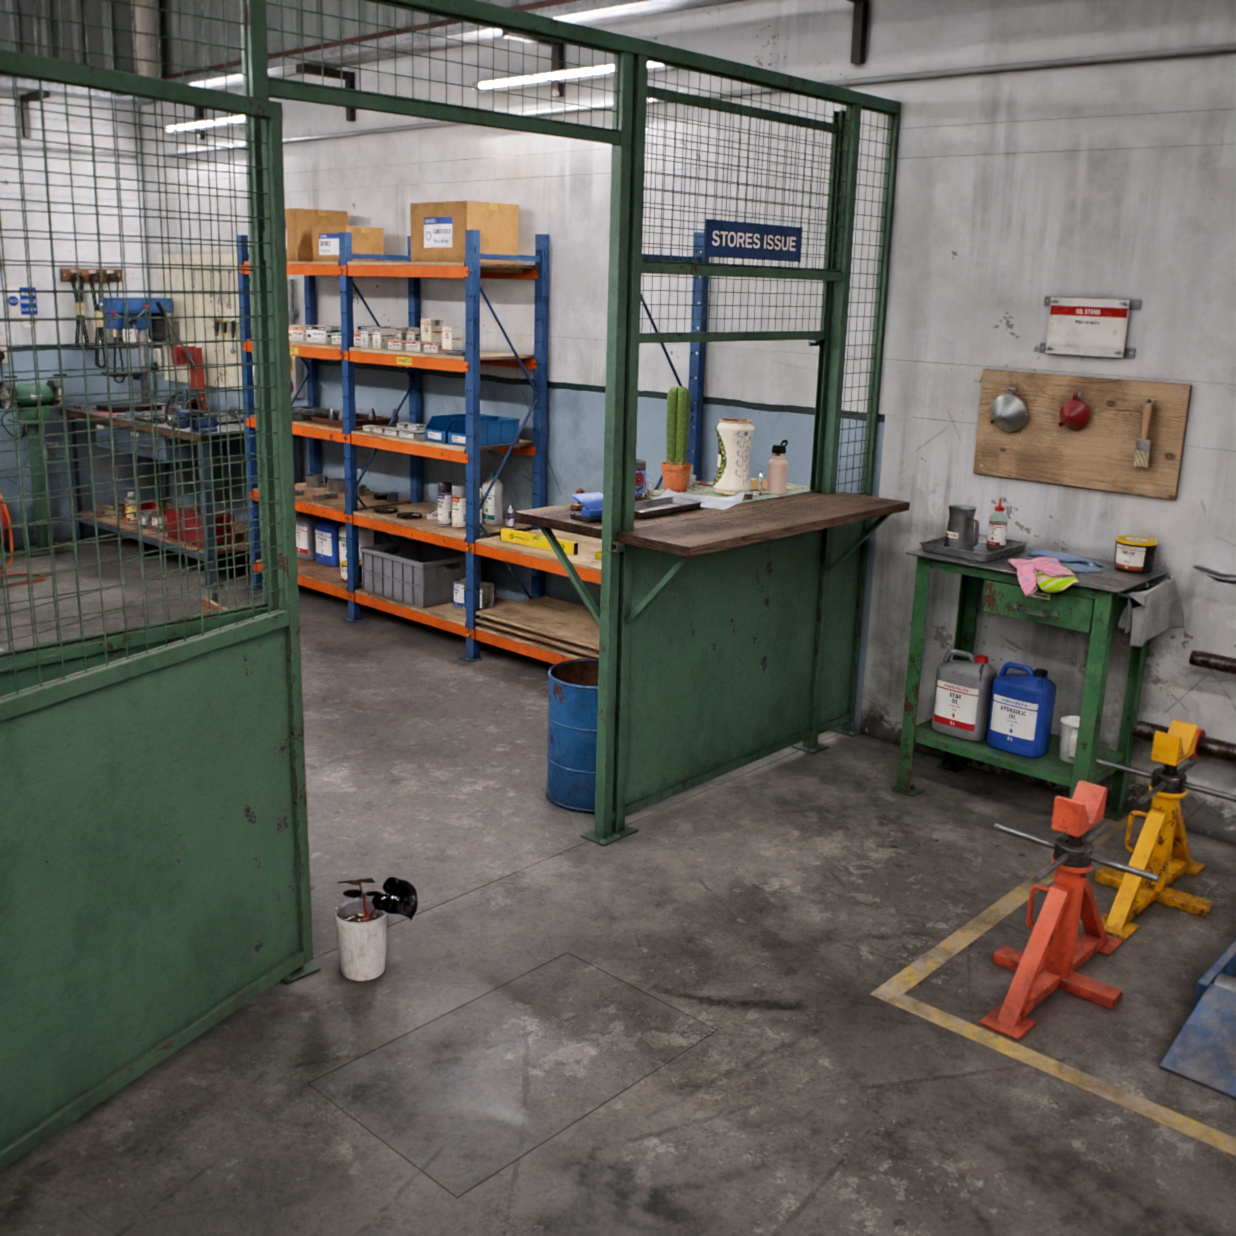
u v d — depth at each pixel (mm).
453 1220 2301
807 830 4026
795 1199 2378
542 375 5716
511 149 5680
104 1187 2352
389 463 6695
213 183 7422
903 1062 2816
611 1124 2583
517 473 6018
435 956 3214
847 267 4293
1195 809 4057
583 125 3297
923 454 4521
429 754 4589
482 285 5964
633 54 3359
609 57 5200
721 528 3780
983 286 4256
